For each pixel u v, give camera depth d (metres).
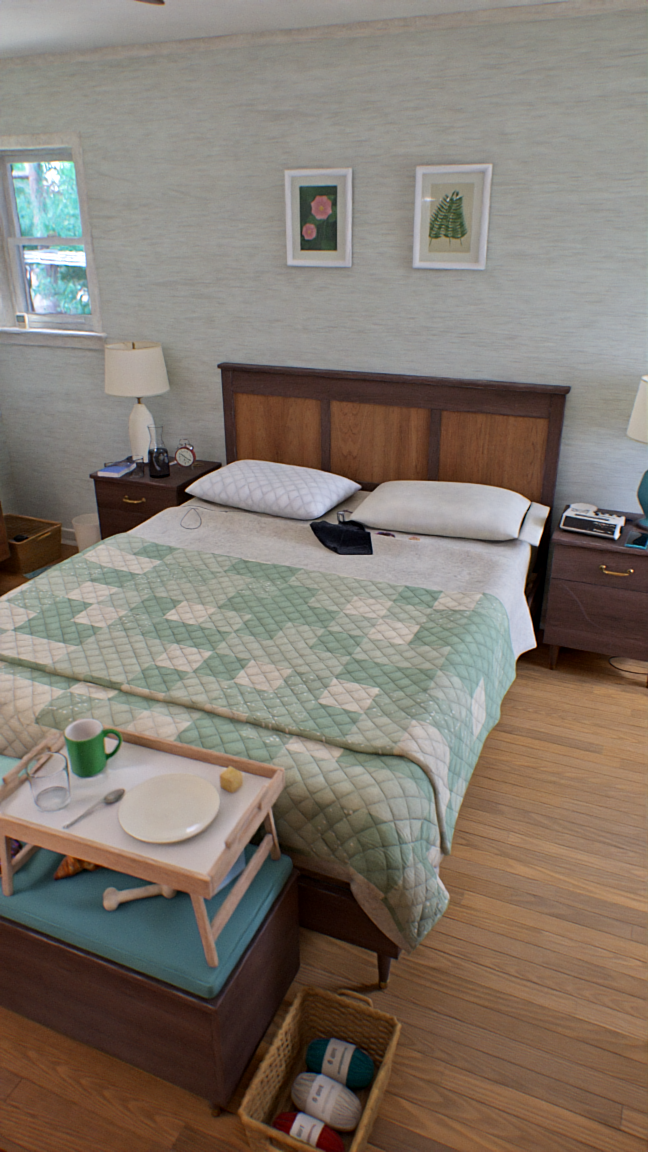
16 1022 1.897
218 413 3.965
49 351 4.230
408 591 2.679
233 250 3.611
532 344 3.257
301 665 2.243
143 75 3.470
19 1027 1.886
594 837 2.450
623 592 3.047
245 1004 1.602
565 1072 1.780
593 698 3.154
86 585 2.734
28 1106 1.718
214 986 1.466
